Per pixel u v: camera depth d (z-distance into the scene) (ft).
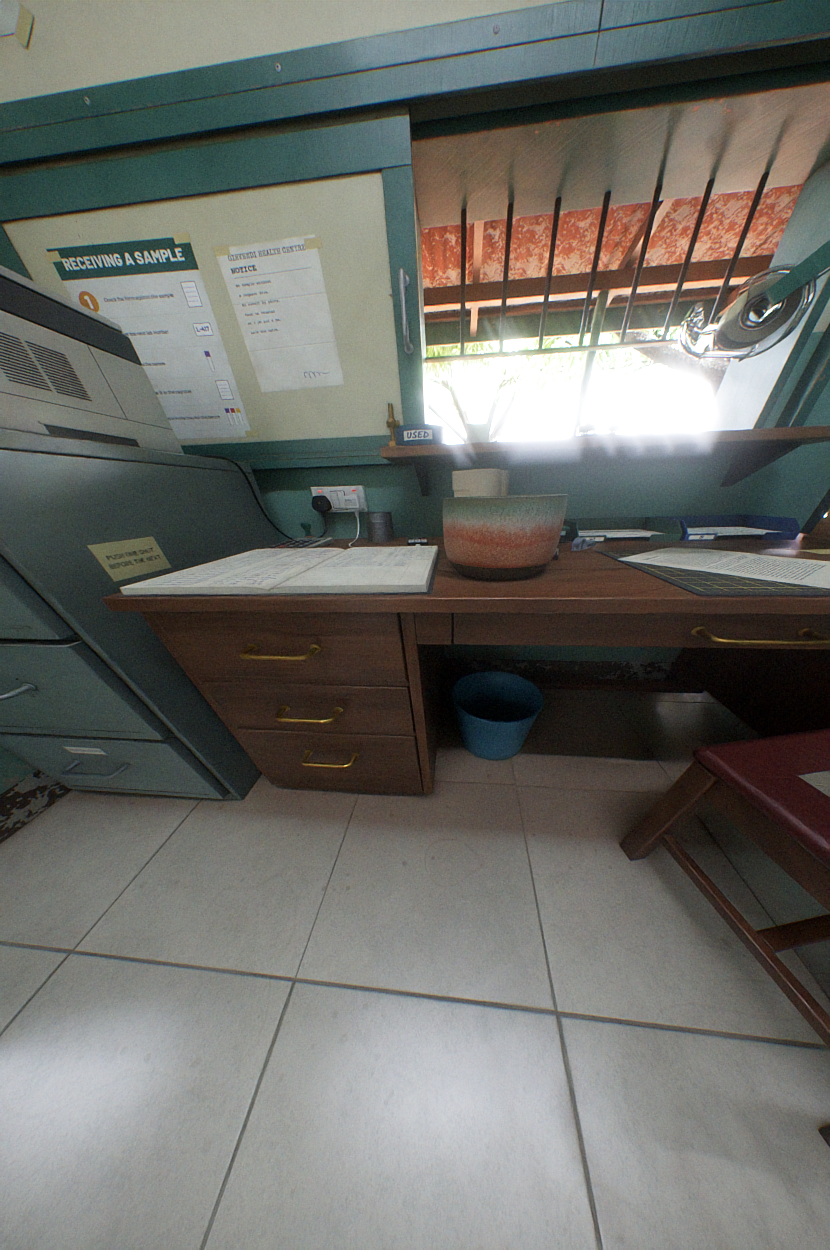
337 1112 1.254
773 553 1.782
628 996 1.517
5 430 1.209
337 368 2.215
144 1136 1.219
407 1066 1.350
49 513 1.340
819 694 2.225
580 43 1.402
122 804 2.573
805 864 1.114
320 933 1.772
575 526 2.336
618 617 1.251
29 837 2.339
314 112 1.566
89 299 2.098
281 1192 1.113
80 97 1.595
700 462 2.466
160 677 1.845
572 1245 1.021
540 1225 1.050
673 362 14.312
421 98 1.523
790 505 2.601
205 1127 1.233
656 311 7.252
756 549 1.904
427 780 2.250
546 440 1.991
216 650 1.567
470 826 2.316
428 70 1.472
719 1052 1.359
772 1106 1.238
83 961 1.693
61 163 1.756
